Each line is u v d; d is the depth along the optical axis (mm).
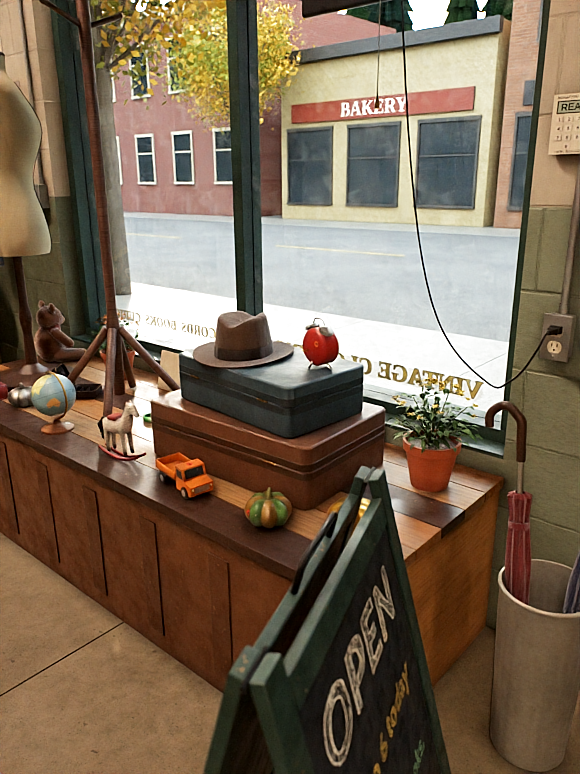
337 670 772
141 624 1887
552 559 1732
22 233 2344
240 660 631
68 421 2201
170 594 1737
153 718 1607
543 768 1447
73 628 1932
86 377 2690
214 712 1623
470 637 1843
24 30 2754
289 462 1576
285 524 1533
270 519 1481
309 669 692
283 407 1572
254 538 1475
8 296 3466
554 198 1507
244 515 1576
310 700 694
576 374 1571
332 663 761
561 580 1474
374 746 851
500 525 1812
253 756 922
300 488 1576
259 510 1491
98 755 1505
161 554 1718
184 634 1739
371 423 1749
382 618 948
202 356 1811
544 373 1624
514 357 1666
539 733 1412
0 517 2424
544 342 1556
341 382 1677
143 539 1754
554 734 1413
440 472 1657
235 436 1680
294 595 777
